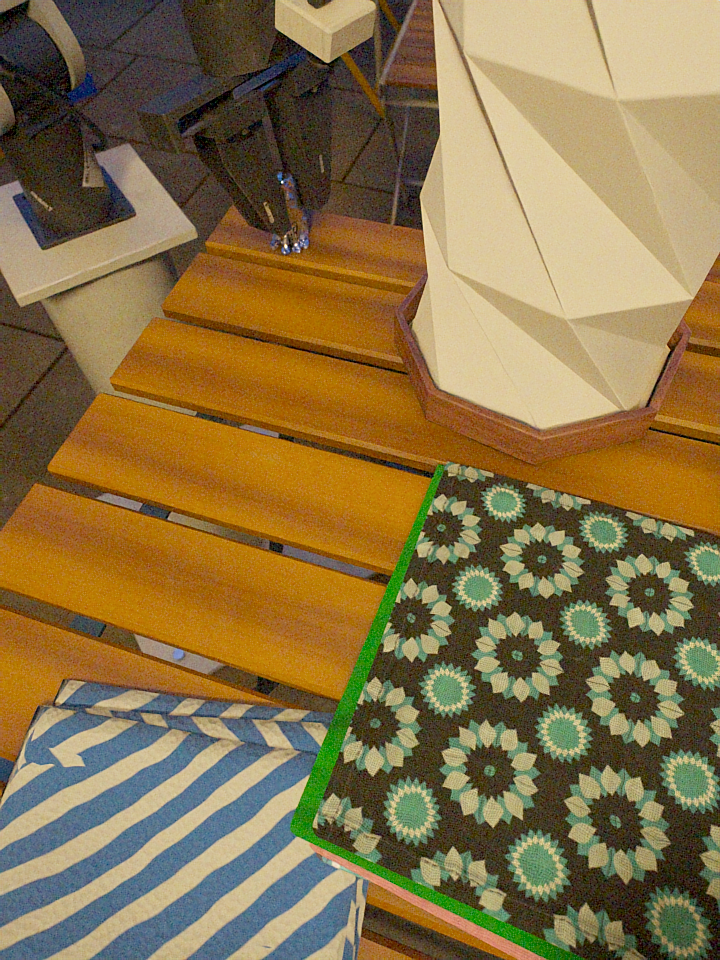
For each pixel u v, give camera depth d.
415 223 1.632
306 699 1.005
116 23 2.274
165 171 1.787
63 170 0.535
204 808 0.256
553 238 0.251
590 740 0.266
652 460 0.344
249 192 0.389
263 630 0.300
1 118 0.476
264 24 0.329
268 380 0.383
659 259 0.261
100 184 0.570
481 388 0.343
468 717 0.272
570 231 0.251
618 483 0.337
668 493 0.333
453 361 0.344
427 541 0.317
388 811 0.251
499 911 0.235
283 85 0.383
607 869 0.241
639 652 0.284
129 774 0.264
